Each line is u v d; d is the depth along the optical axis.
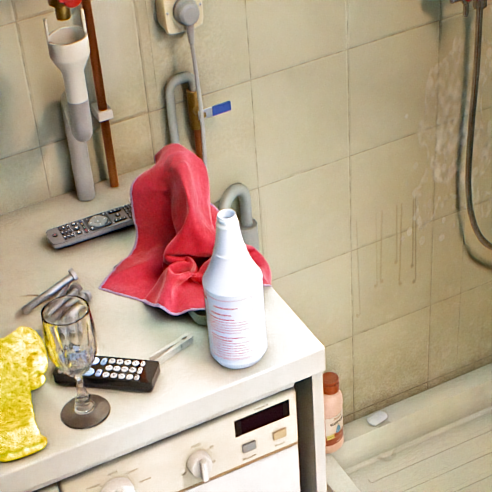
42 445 1.600
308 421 1.830
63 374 1.685
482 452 2.741
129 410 1.650
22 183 2.027
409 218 2.470
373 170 2.357
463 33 2.274
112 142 2.023
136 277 1.866
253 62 2.102
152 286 1.853
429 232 2.517
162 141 2.106
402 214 2.455
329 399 2.566
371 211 2.413
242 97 2.130
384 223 2.446
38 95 1.954
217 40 2.046
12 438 1.586
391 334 2.634
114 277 1.868
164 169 1.807
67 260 1.924
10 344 1.687
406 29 2.210
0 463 1.593
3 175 2.003
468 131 2.330
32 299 1.855
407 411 2.738
